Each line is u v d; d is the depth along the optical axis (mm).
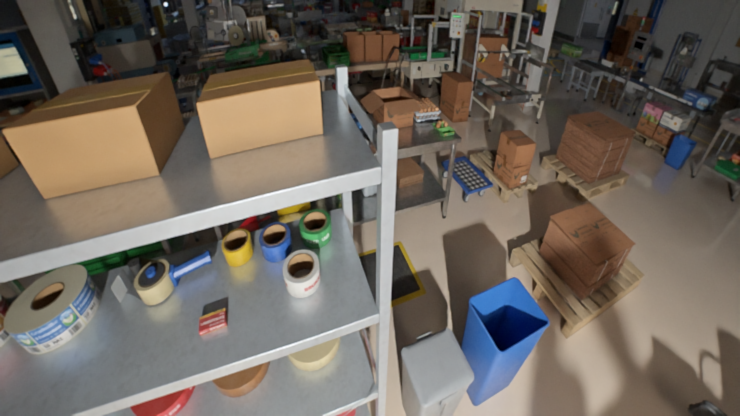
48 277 679
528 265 2518
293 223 1002
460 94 4788
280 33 6806
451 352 1536
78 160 448
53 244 375
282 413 917
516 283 1777
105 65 2908
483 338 1553
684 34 8799
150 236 427
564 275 2378
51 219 415
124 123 452
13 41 2591
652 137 4827
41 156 422
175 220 433
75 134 429
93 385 568
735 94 7657
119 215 429
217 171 530
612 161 3538
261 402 936
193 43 4692
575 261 2248
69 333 632
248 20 4418
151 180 505
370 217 2777
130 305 726
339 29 7415
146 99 488
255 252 898
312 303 776
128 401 565
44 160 426
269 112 570
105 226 409
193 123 691
